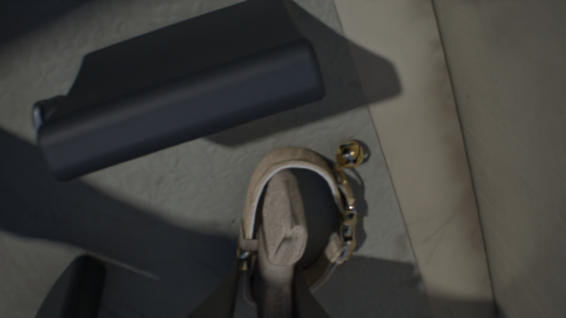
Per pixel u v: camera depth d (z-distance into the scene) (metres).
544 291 0.260
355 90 0.278
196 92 0.166
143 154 0.173
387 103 0.286
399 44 0.270
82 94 0.193
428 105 0.290
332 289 0.343
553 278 0.240
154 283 0.318
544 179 0.211
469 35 0.233
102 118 0.166
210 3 0.244
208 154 0.282
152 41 0.227
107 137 0.167
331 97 0.277
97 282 0.288
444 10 0.252
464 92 0.273
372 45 0.268
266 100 0.169
